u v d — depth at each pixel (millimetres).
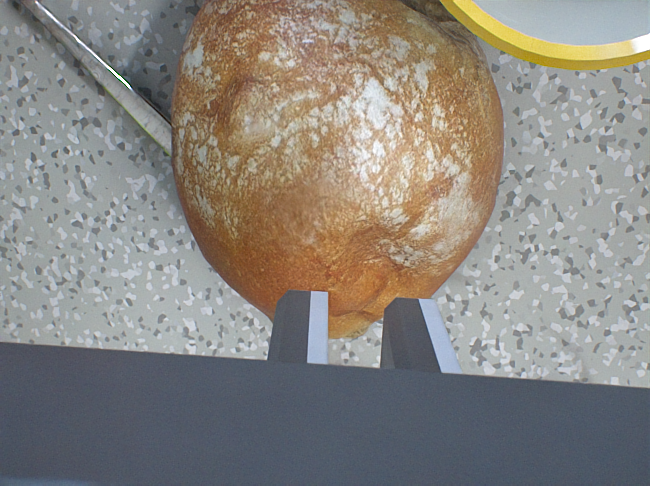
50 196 319
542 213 291
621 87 272
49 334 342
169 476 76
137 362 93
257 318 324
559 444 84
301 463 79
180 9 286
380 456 81
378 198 231
